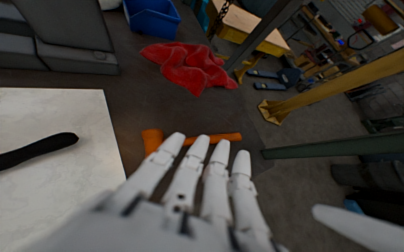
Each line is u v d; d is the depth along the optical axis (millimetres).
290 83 2491
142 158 261
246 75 2263
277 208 1429
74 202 195
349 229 51
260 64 2671
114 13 380
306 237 1441
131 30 378
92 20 209
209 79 421
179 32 477
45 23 198
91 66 263
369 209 1877
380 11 1859
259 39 517
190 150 93
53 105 230
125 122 274
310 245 1421
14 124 201
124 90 301
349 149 238
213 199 62
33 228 170
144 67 350
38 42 223
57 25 204
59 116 228
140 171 61
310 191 1774
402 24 3773
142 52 364
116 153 242
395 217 1693
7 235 160
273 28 479
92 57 254
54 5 181
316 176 1968
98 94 270
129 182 52
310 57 3967
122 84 304
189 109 358
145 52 369
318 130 2608
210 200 62
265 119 1953
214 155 100
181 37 470
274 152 368
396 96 4140
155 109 315
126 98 295
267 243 51
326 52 5201
